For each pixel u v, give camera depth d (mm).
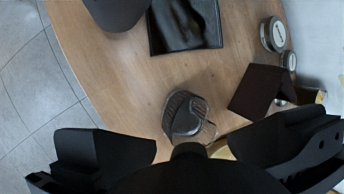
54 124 903
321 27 251
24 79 750
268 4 300
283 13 329
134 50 215
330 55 258
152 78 233
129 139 85
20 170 763
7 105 690
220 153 284
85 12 176
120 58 209
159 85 239
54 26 162
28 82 770
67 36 173
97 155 56
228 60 279
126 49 210
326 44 258
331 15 204
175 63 242
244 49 290
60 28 166
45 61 809
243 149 89
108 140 67
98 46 194
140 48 217
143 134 245
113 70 209
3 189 592
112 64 207
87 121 1006
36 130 840
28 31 700
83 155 56
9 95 695
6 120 691
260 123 70
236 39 278
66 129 58
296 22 320
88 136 56
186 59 247
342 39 202
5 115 684
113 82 212
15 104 731
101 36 193
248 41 291
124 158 76
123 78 217
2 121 667
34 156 840
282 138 52
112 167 65
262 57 316
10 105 706
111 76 209
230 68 285
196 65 256
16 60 692
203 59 259
